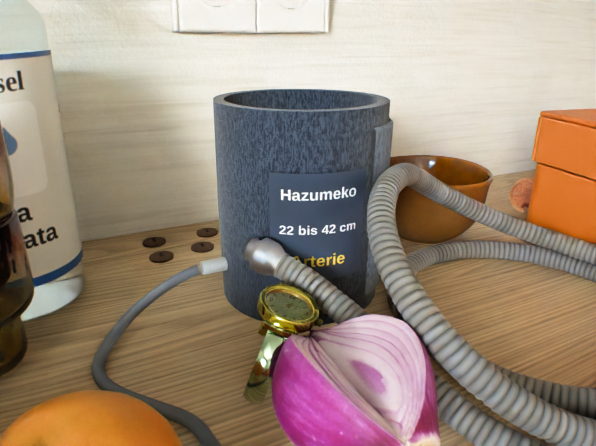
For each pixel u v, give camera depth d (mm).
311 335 238
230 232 313
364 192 293
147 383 263
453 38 550
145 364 278
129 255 413
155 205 461
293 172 275
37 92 283
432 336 208
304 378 184
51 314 326
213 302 342
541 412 195
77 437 142
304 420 184
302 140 268
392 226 245
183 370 273
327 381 180
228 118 283
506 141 646
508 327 315
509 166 665
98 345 294
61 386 259
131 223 457
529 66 619
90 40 390
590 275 368
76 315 325
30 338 300
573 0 616
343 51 494
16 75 268
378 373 202
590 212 379
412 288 219
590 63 672
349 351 219
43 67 287
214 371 273
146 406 170
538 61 623
